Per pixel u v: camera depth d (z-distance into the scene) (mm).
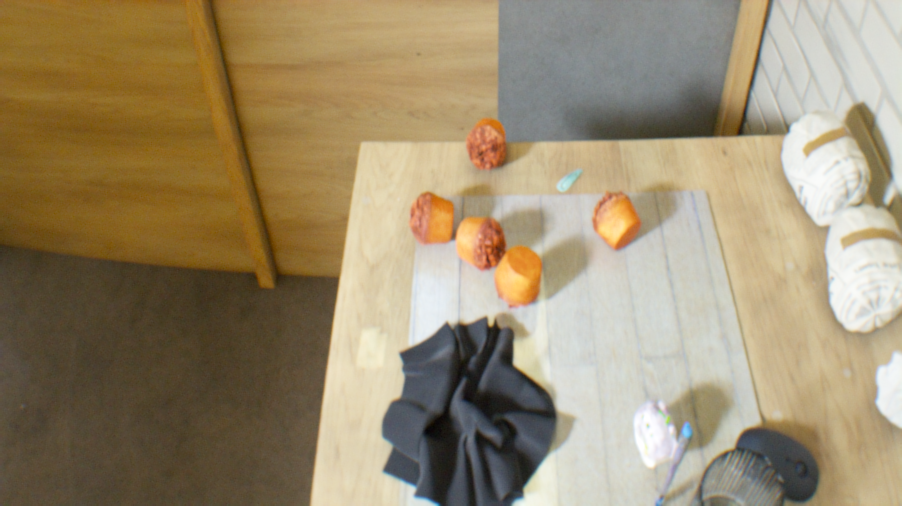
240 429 1594
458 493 679
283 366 1734
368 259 915
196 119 1651
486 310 860
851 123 1114
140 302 1837
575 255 921
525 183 1015
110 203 1807
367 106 1634
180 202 1798
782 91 1417
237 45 1543
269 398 1664
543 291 880
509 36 1542
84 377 1641
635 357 810
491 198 991
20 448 1456
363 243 934
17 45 1533
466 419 724
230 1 1485
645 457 707
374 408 763
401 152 1056
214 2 1485
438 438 735
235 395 1661
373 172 1026
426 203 908
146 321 1794
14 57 1551
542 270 904
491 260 877
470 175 1025
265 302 1873
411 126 1666
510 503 681
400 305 866
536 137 1689
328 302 1885
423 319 849
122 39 1529
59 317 1766
